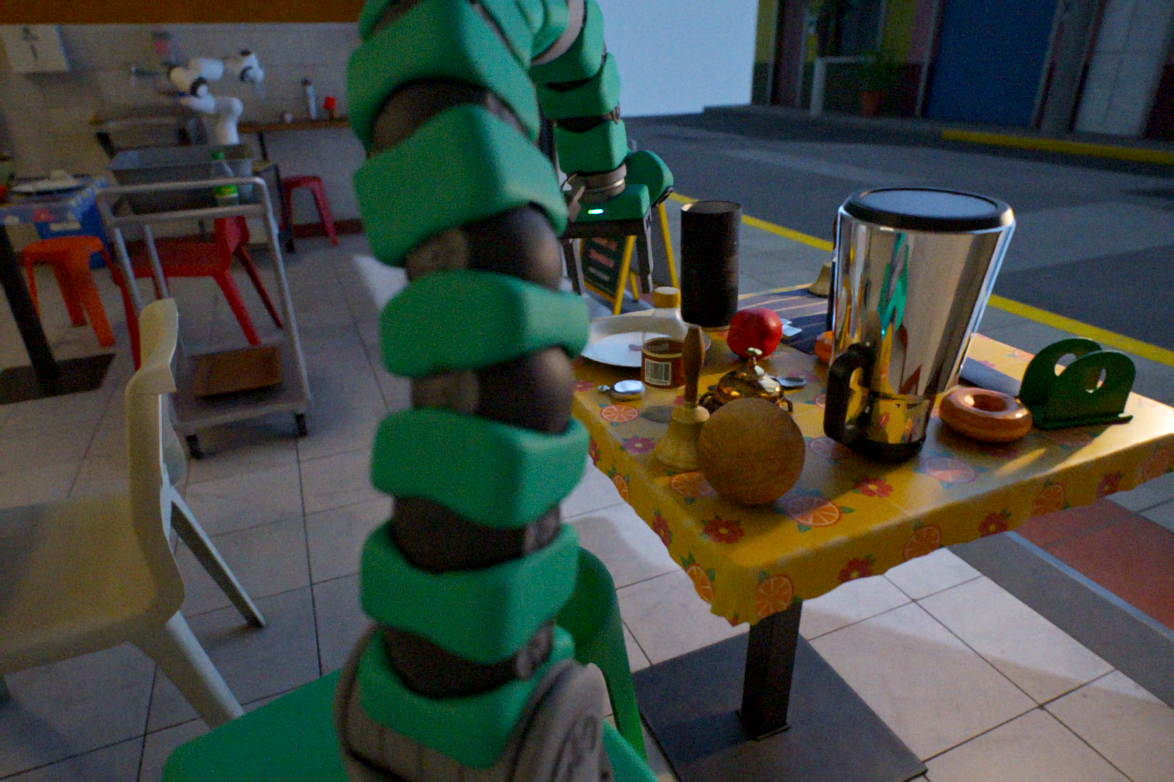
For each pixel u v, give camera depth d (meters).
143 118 4.552
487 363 0.367
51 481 2.243
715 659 1.522
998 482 0.779
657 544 1.894
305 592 1.752
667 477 0.802
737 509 0.743
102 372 3.003
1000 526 0.786
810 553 0.682
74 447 2.438
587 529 1.960
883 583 1.738
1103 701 1.415
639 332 1.201
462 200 0.366
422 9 0.399
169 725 1.409
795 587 0.691
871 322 0.731
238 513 2.063
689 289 1.198
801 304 1.330
